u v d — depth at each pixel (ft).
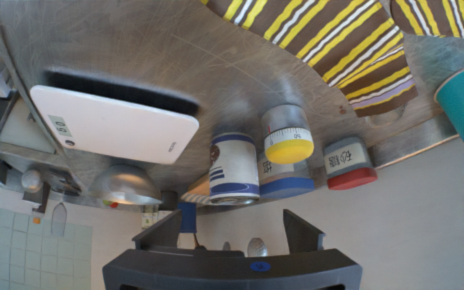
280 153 0.679
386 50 0.385
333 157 1.035
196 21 0.391
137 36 0.406
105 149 0.892
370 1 0.300
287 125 0.674
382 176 1.091
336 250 0.218
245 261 0.214
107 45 0.410
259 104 0.721
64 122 0.618
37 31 0.294
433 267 0.614
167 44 0.445
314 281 0.168
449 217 0.625
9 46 0.288
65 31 0.330
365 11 0.329
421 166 0.852
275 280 0.169
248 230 2.298
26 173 1.226
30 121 1.265
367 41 0.393
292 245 0.407
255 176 0.871
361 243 1.102
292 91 0.650
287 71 0.559
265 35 0.431
